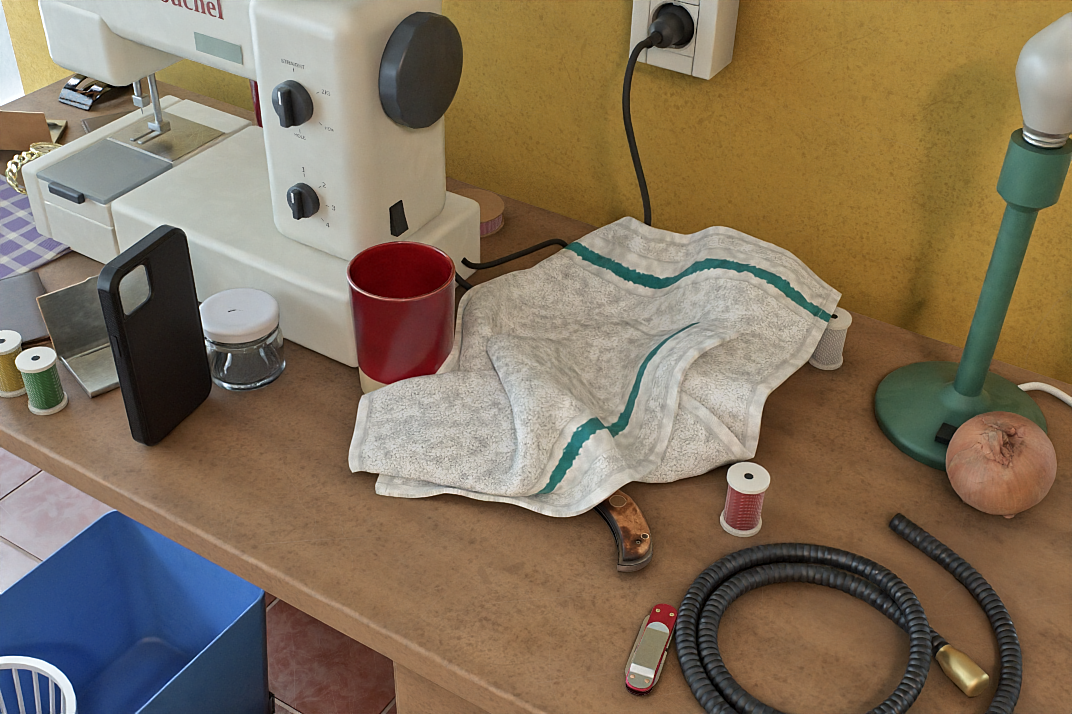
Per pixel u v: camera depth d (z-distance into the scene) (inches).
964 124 39.51
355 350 39.21
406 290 38.94
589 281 42.90
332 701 65.24
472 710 32.03
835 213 43.71
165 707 54.40
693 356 36.22
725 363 36.81
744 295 39.09
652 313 41.62
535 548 33.58
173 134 46.13
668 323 40.76
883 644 31.18
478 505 34.87
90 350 39.99
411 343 36.53
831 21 40.11
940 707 29.67
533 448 34.28
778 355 37.56
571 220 47.68
